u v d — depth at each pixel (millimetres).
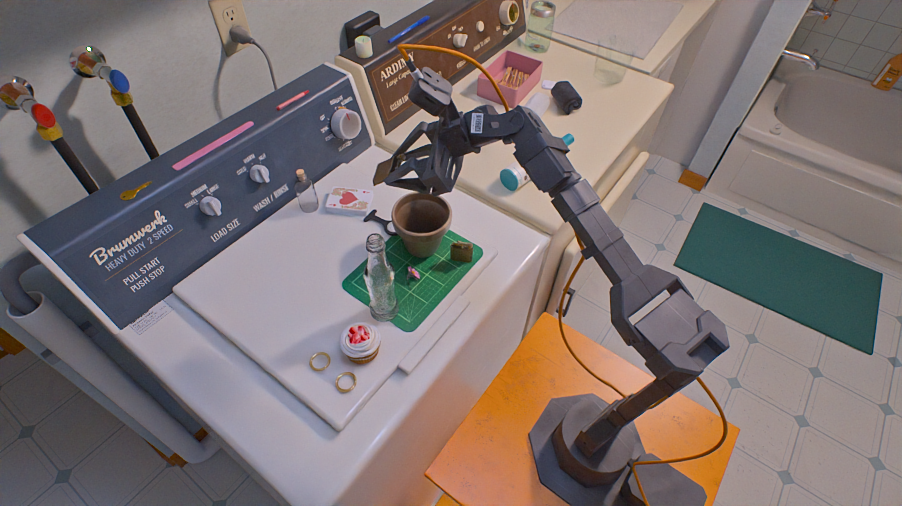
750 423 1747
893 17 2257
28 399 1741
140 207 862
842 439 1721
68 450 1636
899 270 2184
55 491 1558
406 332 880
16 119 816
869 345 1940
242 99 1144
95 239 822
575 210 609
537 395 992
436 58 1330
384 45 1212
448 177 663
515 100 1333
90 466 1606
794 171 2184
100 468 1603
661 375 573
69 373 1120
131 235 862
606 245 606
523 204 1122
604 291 2091
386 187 1116
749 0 2006
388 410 812
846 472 1652
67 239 800
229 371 849
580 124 1317
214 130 986
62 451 1633
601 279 2131
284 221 1042
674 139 2560
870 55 2385
